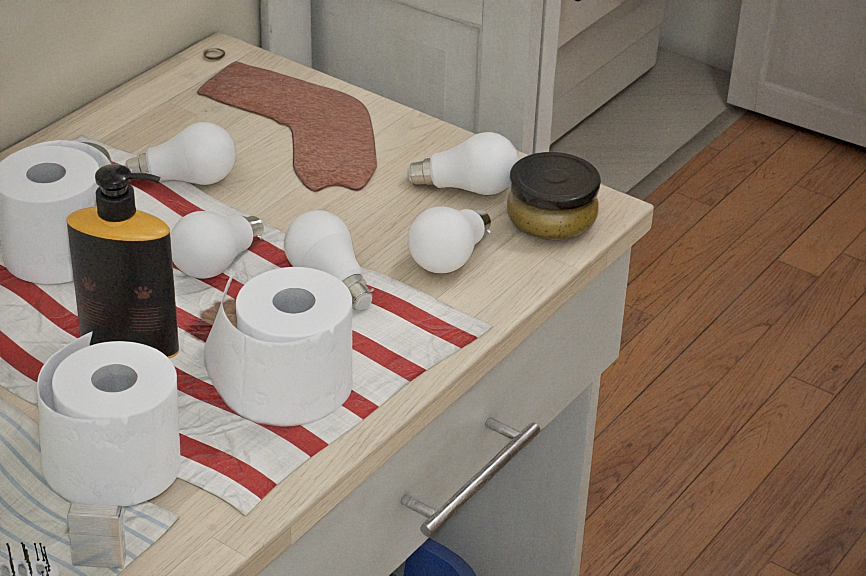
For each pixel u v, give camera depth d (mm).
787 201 3251
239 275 1584
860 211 3230
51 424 1302
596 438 2707
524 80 1961
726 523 2564
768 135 3437
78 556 1282
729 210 3222
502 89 1984
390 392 1458
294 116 1800
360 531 1476
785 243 3141
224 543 1315
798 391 2810
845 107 3367
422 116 1816
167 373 1333
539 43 1956
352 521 1457
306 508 1351
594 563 2492
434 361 1492
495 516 2030
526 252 1626
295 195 1692
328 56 2102
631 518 2567
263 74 1868
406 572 2078
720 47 3617
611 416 2749
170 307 1457
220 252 1545
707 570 2487
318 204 1681
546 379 1678
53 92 1778
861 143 3380
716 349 2891
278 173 1723
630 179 3297
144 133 1776
